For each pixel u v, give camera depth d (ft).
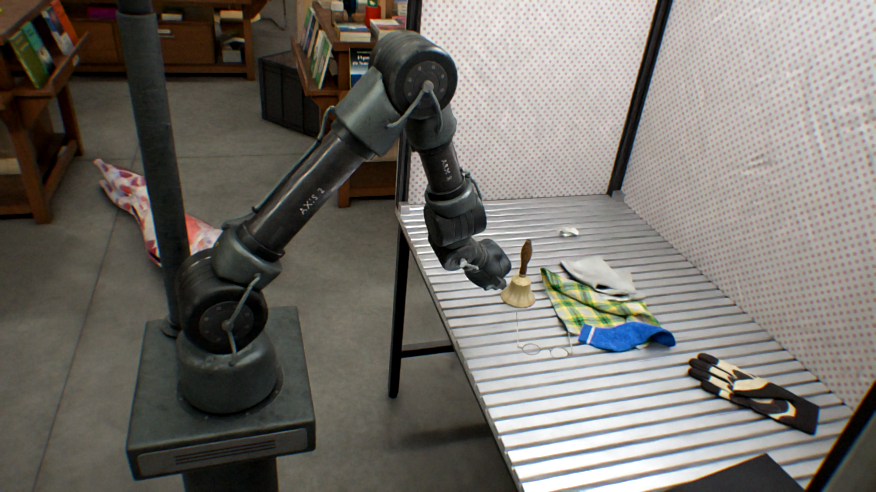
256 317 3.041
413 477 6.120
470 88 5.378
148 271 8.628
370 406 6.866
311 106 12.889
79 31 14.460
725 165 4.900
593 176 6.269
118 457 6.009
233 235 2.930
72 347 7.228
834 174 3.981
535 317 4.521
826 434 3.771
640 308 4.525
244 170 11.601
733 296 4.917
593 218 5.933
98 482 5.758
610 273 5.057
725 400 3.946
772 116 4.423
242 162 11.888
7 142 9.546
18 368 6.873
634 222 5.940
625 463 3.442
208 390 3.139
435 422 6.753
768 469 3.489
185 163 11.627
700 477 3.397
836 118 3.939
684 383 4.048
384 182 10.786
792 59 4.226
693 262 5.346
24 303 7.815
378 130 2.829
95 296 8.059
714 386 3.988
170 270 3.515
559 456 3.470
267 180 11.336
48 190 9.622
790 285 4.376
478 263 3.813
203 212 10.144
